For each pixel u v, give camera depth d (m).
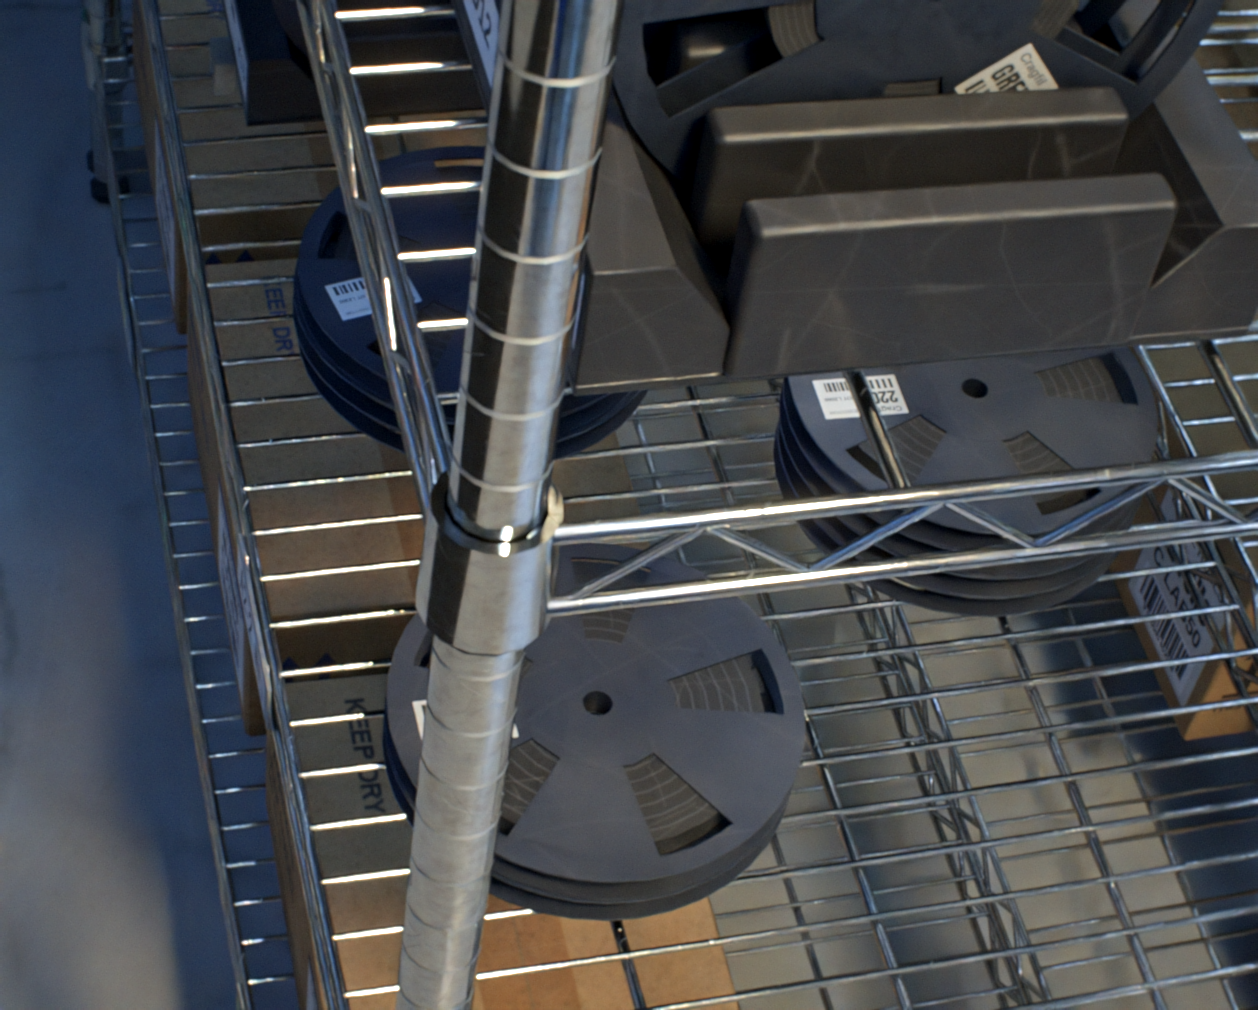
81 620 1.795
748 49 0.673
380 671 1.530
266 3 1.323
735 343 0.660
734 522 0.647
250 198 1.697
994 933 1.528
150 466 1.729
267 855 1.685
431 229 1.225
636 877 1.011
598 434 1.206
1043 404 1.177
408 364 0.680
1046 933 1.721
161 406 1.726
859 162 0.671
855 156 0.669
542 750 1.048
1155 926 1.060
